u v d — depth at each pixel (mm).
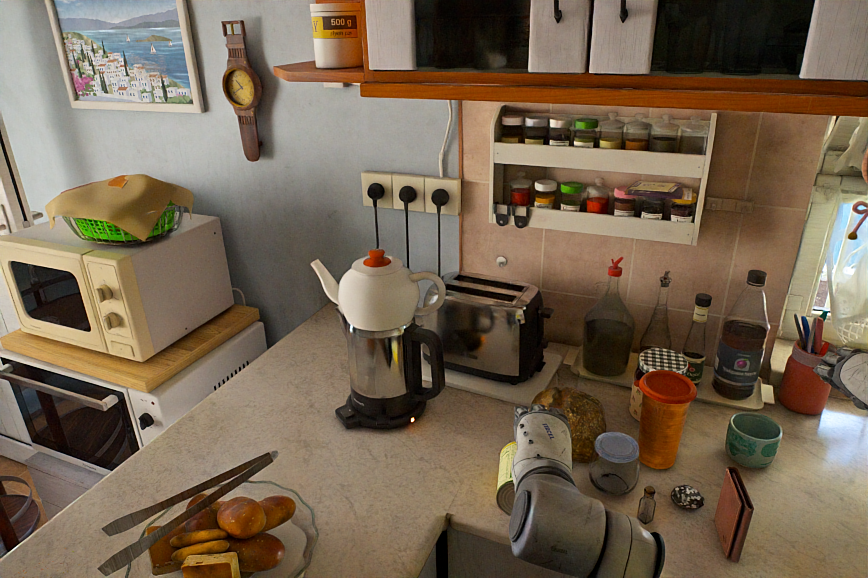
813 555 882
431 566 1021
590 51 909
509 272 1457
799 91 826
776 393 1259
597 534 553
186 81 1592
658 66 1032
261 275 1774
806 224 1256
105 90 1715
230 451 1129
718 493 1003
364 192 1496
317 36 1137
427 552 921
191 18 1518
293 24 1417
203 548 814
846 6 752
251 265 1774
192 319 1612
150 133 1723
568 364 1357
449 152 1394
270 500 904
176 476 1069
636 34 858
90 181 1901
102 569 821
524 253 1422
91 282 1423
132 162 1796
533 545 551
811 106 810
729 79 853
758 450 1025
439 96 1008
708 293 1292
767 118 1120
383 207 1494
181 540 844
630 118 1208
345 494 1023
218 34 1506
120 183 1417
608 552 555
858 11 750
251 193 1667
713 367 1327
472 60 1228
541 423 727
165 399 1444
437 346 1110
